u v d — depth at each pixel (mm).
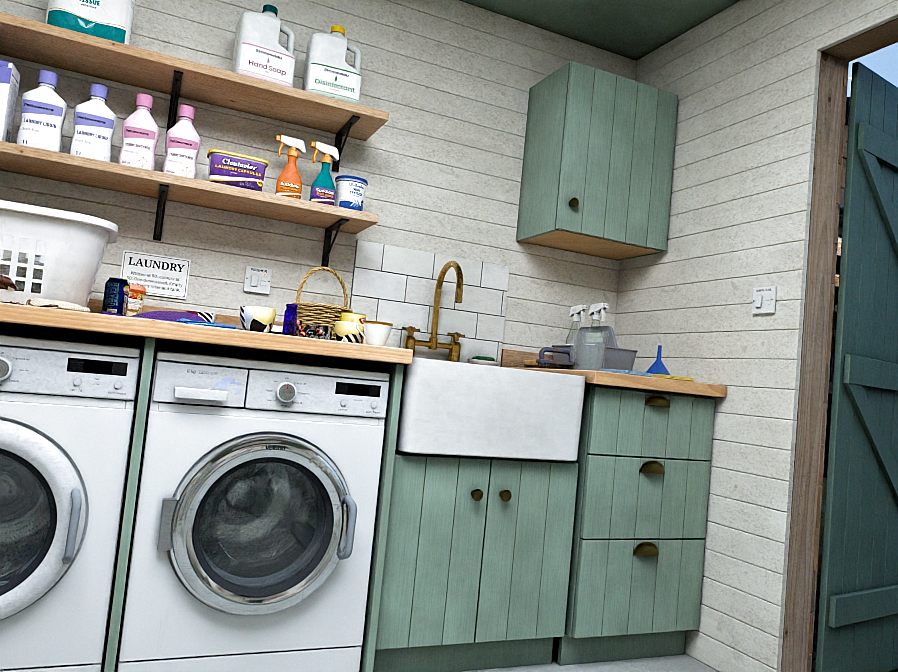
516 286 2760
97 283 2155
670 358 2620
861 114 2262
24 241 1929
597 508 2170
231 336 1696
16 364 1559
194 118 2280
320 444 1839
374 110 2267
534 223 2637
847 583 2215
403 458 1934
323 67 2265
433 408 1933
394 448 1898
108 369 1633
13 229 1646
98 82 2167
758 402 2230
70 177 2055
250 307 1748
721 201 2475
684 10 2604
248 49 2164
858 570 2254
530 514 2095
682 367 2557
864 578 2276
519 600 2074
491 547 2040
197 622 1707
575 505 2198
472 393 1982
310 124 2395
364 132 2422
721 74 2546
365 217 2247
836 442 2177
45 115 1973
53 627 1582
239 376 1754
